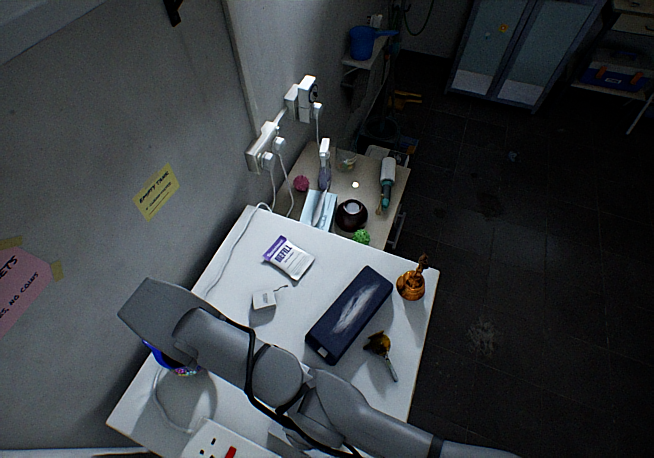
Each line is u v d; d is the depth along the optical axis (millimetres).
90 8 222
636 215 2131
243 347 452
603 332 1725
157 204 692
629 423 1500
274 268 885
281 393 416
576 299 1826
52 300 534
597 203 2189
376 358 755
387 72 2856
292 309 821
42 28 200
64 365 596
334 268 882
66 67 448
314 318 808
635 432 1480
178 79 642
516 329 1739
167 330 453
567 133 2566
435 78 2989
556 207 2175
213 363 448
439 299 1835
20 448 563
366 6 1672
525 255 1981
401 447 353
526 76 2463
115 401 762
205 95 731
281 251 898
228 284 861
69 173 497
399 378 731
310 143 1417
